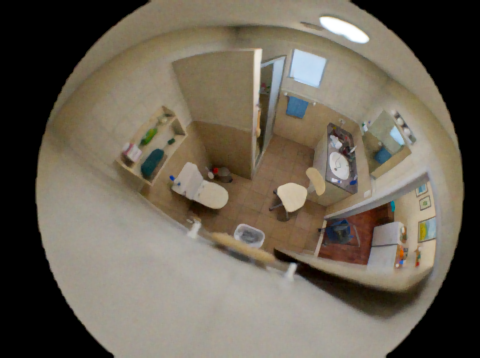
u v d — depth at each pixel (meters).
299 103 1.762
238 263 0.611
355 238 1.916
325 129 2.057
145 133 0.823
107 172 0.554
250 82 0.723
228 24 0.501
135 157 0.719
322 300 0.318
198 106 1.124
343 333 0.084
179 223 0.923
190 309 0.128
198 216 2.134
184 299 0.147
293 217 2.131
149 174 0.930
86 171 0.230
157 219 0.603
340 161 1.693
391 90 0.459
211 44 0.742
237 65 0.600
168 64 0.566
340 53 0.620
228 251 0.826
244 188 2.334
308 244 1.944
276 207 2.201
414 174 0.376
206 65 0.628
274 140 2.781
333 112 1.634
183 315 0.105
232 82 0.761
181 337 0.059
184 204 1.983
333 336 0.086
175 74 0.723
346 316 0.161
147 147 0.792
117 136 0.543
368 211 2.119
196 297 0.173
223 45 0.887
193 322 0.100
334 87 1.208
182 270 0.256
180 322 0.086
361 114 1.303
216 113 1.161
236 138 1.452
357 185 1.358
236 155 1.811
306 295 0.366
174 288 0.164
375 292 0.351
